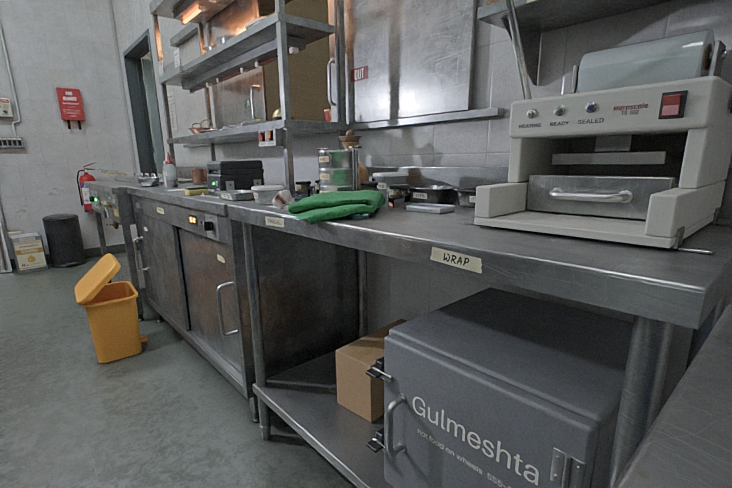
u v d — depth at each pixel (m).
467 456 0.734
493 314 0.949
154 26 2.232
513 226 0.692
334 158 1.143
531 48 0.994
